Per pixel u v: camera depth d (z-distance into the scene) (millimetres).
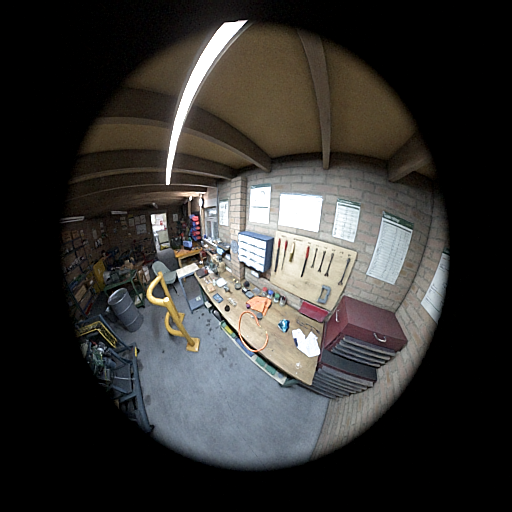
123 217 1991
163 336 945
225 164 1006
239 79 122
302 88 127
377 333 197
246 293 1210
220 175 1026
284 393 547
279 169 829
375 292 397
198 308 1764
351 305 470
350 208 500
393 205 230
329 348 449
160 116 124
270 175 909
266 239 950
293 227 880
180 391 372
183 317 1447
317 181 634
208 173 898
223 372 794
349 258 550
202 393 462
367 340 241
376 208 347
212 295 1146
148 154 355
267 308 1021
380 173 249
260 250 994
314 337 643
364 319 325
